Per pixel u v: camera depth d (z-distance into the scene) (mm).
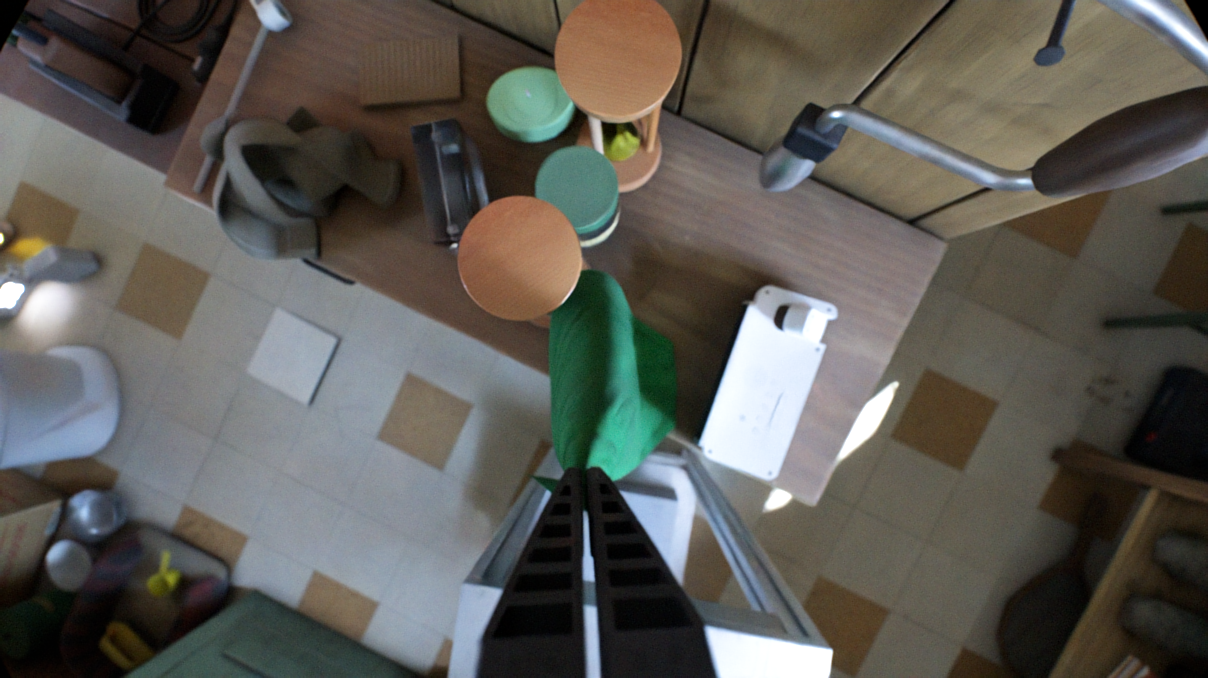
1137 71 240
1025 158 330
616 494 158
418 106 488
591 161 383
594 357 275
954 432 1311
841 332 475
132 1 559
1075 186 247
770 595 553
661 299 482
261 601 1370
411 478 1376
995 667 1320
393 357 1371
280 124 416
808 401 478
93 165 1396
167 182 500
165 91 546
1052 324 1295
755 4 310
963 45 271
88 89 526
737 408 457
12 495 1324
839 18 291
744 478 1337
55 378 1294
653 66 317
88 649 1324
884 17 277
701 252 479
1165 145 205
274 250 483
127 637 1331
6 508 1277
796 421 448
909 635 1328
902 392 1315
